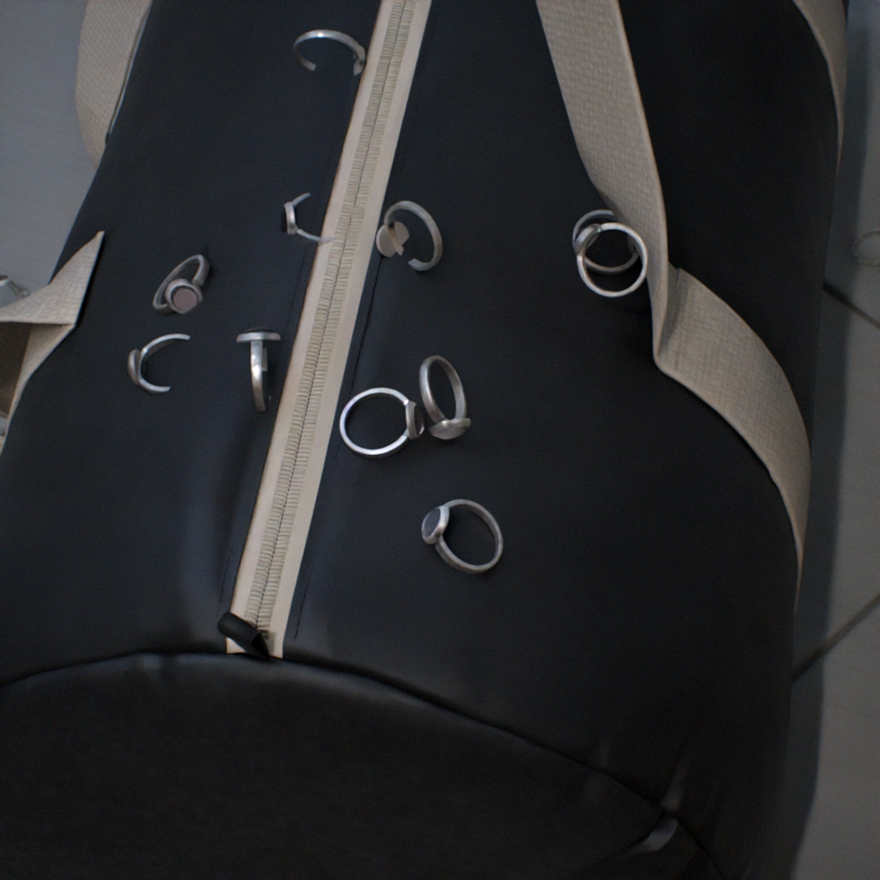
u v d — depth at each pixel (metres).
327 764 0.570
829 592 0.831
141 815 0.605
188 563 0.571
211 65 0.704
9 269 0.972
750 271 0.685
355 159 0.644
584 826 0.581
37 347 0.688
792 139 0.734
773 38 0.742
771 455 0.665
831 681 0.809
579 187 0.654
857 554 0.840
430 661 0.562
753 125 0.715
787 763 0.792
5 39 1.059
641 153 0.600
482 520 0.584
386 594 0.568
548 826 0.581
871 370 0.889
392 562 0.573
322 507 0.581
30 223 0.986
